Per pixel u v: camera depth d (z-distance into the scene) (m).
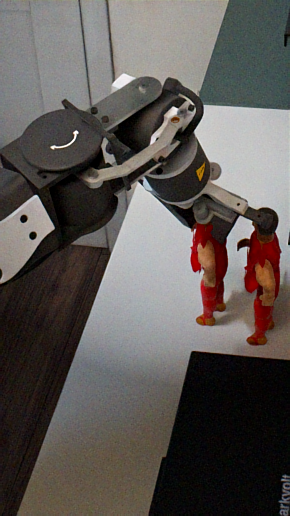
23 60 1.970
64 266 2.130
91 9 1.849
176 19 1.845
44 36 1.916
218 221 0.839
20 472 1.640
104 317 0.980
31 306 2.018
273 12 1.659
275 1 1.696
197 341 0.947
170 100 0.740
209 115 1.311
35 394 1.802
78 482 0.800
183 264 1.049
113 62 1.917
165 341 0.948
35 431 1.722
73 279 2.092
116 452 0.828
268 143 1.248
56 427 0.854
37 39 1.922
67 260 2.148
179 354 0.932
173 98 0.743
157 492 0.765
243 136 1.264
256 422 0.826
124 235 1.095
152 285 1.021
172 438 0.813
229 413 0.836
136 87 0.742
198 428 0.822
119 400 0.882
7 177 0.674
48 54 1.936
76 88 1.965
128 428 0.852
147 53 1.894
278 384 0.864
